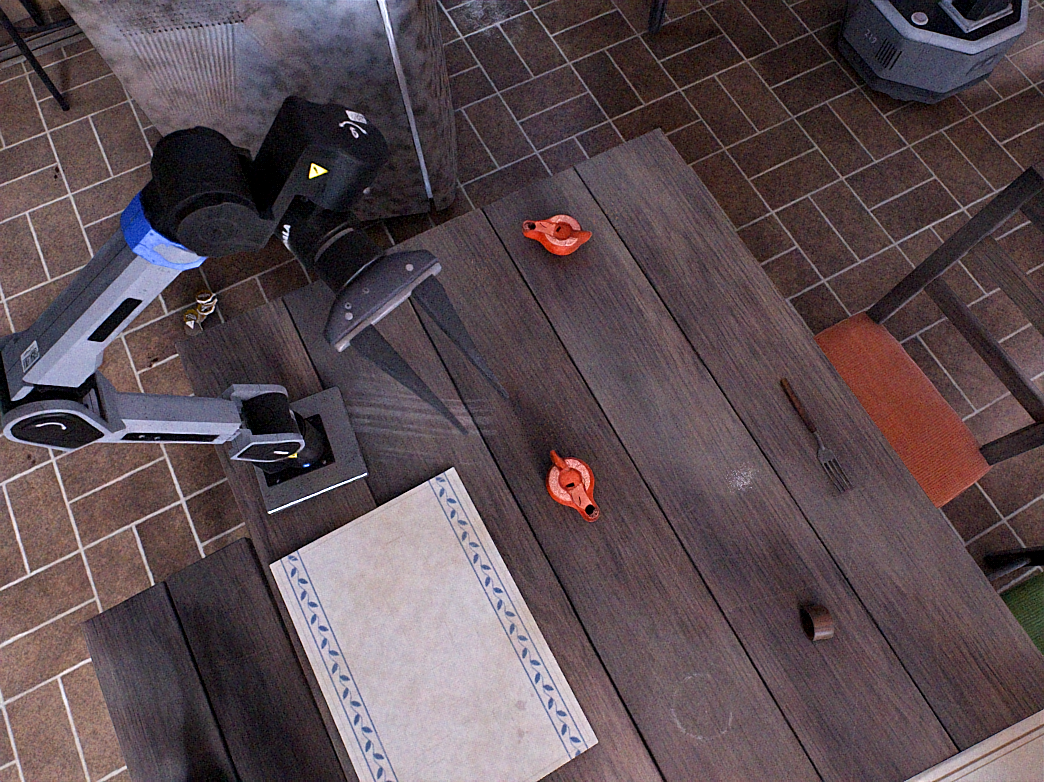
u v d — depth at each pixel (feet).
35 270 6.305
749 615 2.998
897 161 6.836
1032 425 3.885
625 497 3.164
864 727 2.855
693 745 2.824
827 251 6.480
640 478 3.195
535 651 2.922
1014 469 5.797
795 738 2.838
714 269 3.568
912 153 6.871
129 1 3.960
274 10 4.177
